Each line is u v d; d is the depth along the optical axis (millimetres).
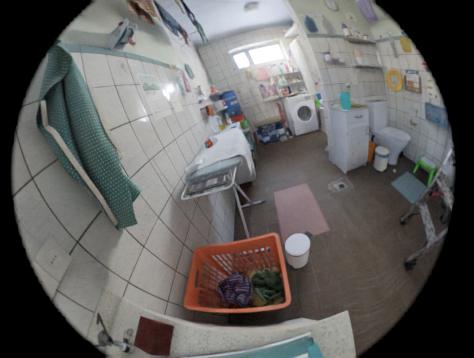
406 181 753
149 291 319
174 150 815
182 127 987
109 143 274
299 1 611
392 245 498
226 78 2718
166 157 720
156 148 650
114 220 280
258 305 527
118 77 404
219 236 1061
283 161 2234
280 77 2620
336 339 56
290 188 1647
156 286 360
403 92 640
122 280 251
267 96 2840
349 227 890
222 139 1181
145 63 608
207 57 2446
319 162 1833
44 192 112
